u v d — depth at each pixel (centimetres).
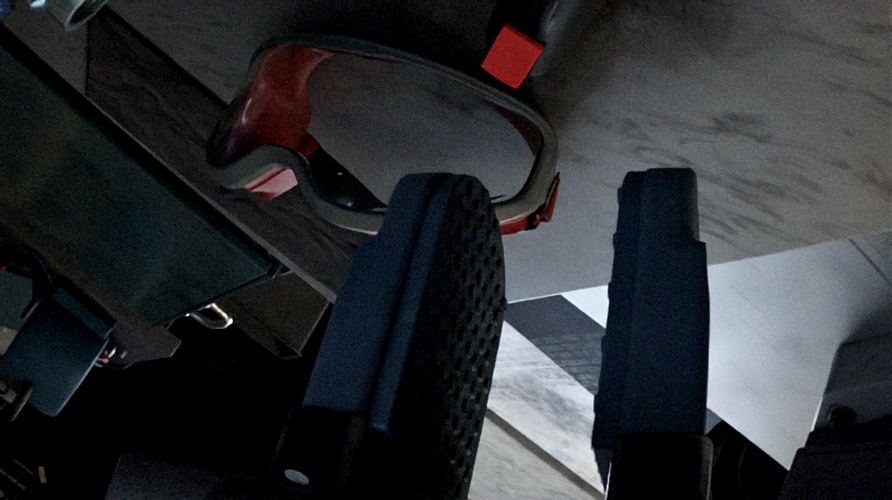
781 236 27.8
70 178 75.6
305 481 6.4
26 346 123.1
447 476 11.5
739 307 58.9
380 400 9.9
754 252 29.5
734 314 60.1
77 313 130.7
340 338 10.5
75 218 90.4
